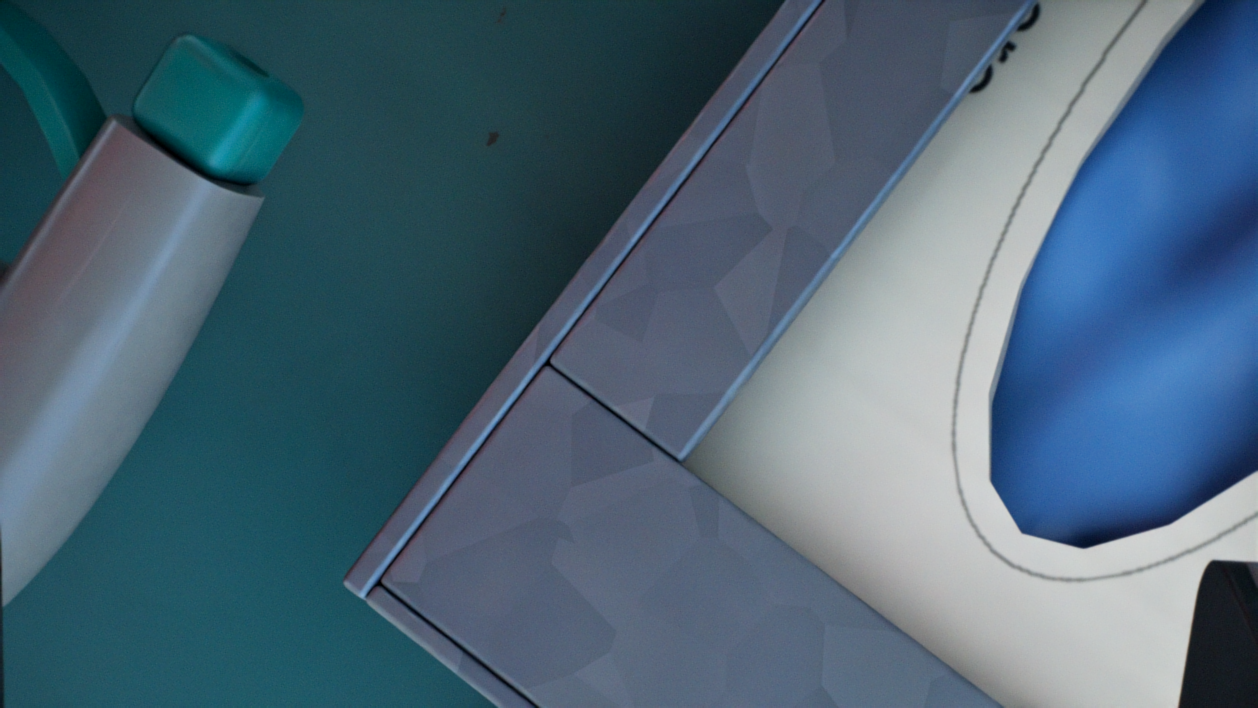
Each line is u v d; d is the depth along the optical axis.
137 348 0.395
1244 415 0.402
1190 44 0.406
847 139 0.398
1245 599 0.188
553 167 0.493
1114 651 0.392
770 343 0.396
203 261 0.396
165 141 0.393
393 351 0.493
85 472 0.402
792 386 0.405
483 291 0.492
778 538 0.392
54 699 0.494
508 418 0.400
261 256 0.499
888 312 0.404
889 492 0.400
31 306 0.394
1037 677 0.394
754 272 0.397
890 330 0.403
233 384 0.497
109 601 0.495
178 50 0.392
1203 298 0.401
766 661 0.390
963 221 0.404
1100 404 0.400
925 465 0.400
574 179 0.492
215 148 0.390
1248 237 0.401
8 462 0.395
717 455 0.405
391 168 0.498
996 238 0.403
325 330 0.495
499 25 0.498
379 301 0.495
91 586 0.496
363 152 0.499
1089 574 0.394
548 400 0.399
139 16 0.509
